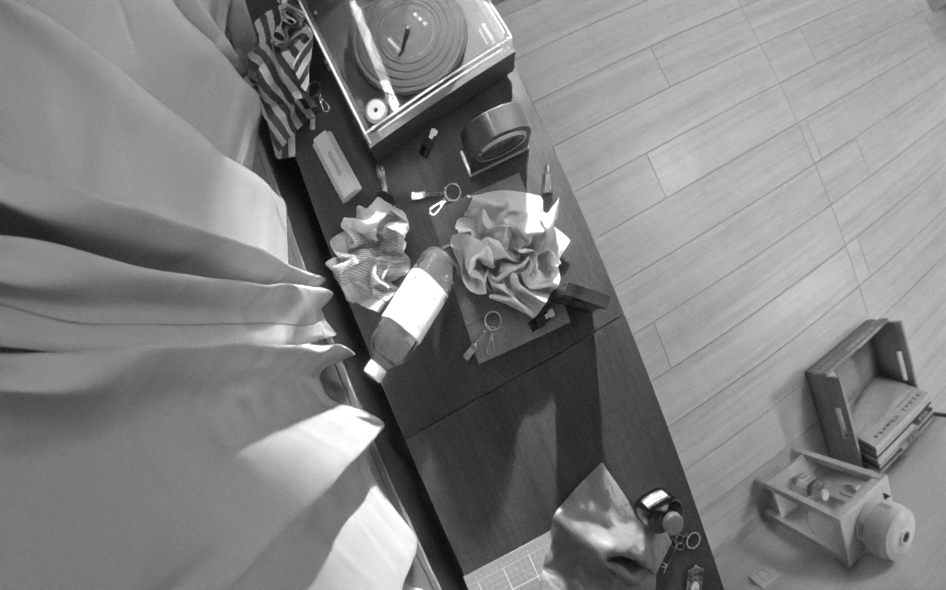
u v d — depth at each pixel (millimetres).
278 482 528
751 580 1578
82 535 275
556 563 973
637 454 990
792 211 1911
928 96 1941
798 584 1392
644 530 953
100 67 419
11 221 277
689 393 1877
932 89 1944
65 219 311
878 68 1946
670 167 1919
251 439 597
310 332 867
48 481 269
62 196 306
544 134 1022
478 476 990
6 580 193
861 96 1938
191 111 741
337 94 1028
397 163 1020
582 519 950
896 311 1888
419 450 992
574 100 1933
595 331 1006
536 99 1933
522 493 988
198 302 502
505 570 977
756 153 1923
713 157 1922
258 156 1007
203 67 746
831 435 1795
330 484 599
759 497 1854
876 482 1284
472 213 977
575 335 1002
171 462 425
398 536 862
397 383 999
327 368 986
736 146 1924
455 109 1025
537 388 998
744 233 1906
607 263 1902
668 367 1882
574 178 1918
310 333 867
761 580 1531
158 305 435
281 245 957
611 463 990
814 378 1814
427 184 1018
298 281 870
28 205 275
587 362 1000
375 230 975
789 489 1756
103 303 352
